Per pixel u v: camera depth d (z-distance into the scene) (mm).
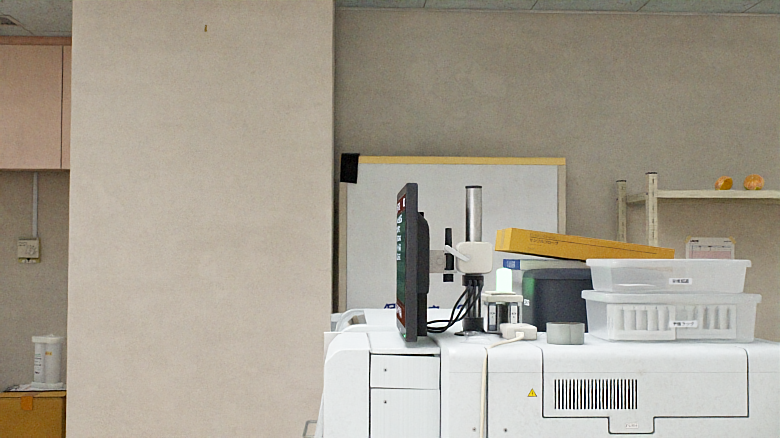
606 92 4169
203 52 3600
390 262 3869
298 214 3596
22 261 5089
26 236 5106
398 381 1878
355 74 4125
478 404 1734
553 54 4165
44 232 5111
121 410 3545
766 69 4203
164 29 3597
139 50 3590
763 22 4209
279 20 3617
